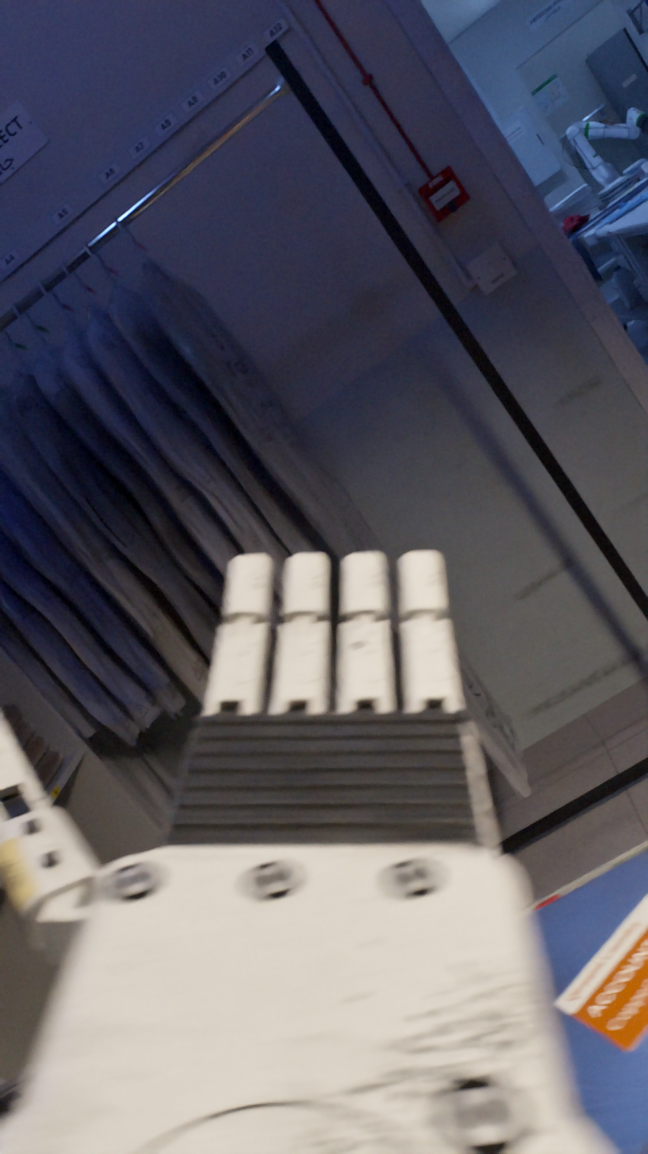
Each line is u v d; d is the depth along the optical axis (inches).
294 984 4.91
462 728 9.72
